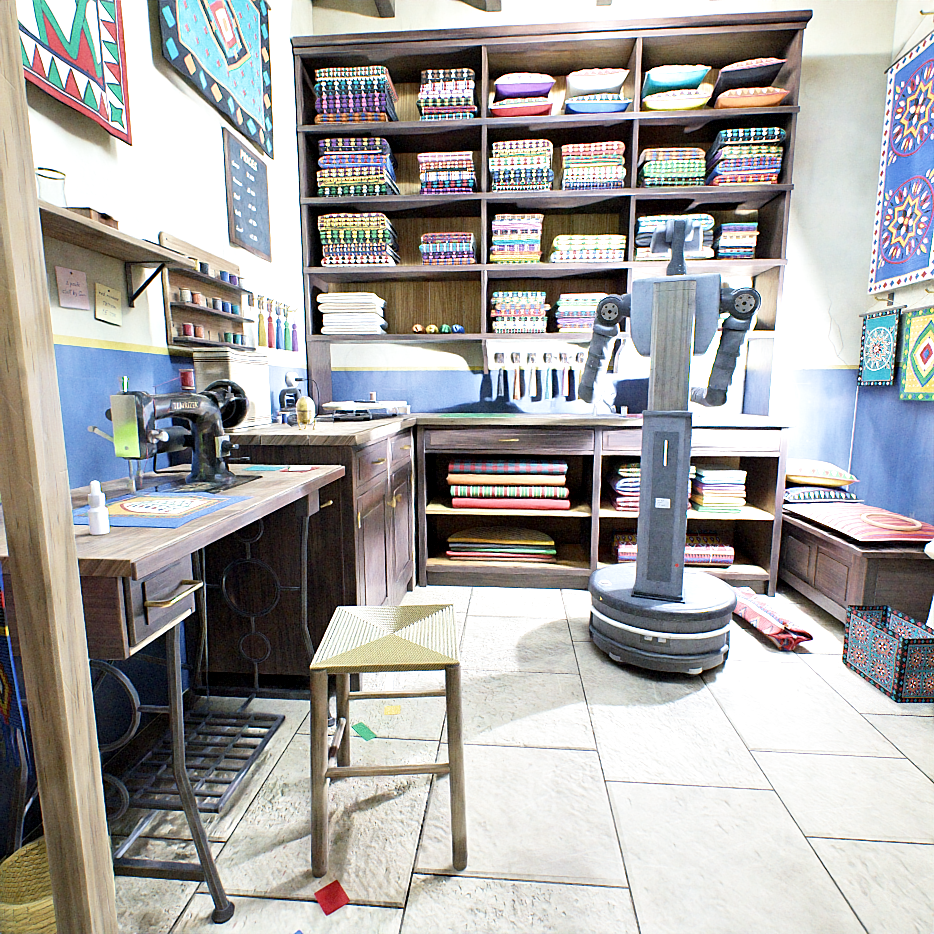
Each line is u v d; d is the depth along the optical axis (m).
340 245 2.710
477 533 2.883
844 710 1.691
